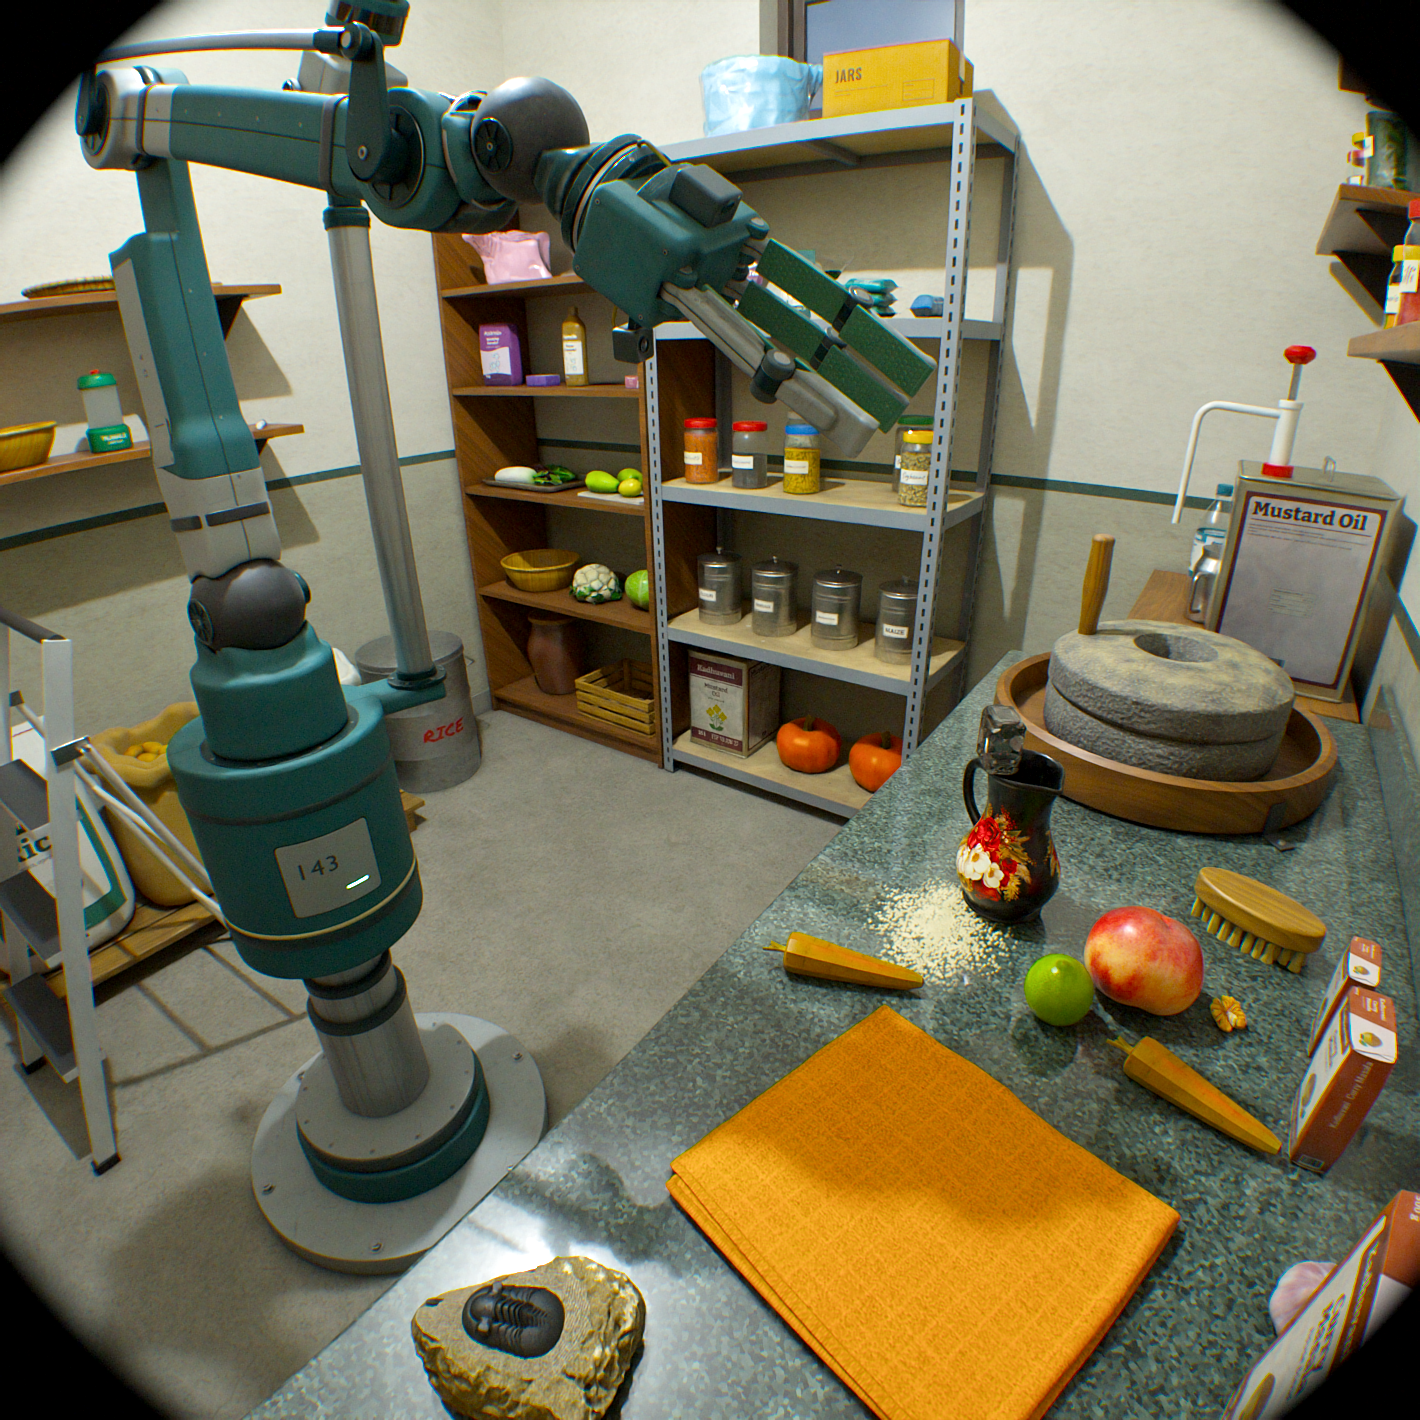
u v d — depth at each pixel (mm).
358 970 1200
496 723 3070
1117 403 1870
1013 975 666
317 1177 1301
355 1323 409
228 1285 1147
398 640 1155
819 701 2716
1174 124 1565
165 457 843
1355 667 1343
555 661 2992
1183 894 756
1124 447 1898
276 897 1009
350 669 2249
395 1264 1185
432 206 538
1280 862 796
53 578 1816
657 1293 433
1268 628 1224
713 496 2192
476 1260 449
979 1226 452
